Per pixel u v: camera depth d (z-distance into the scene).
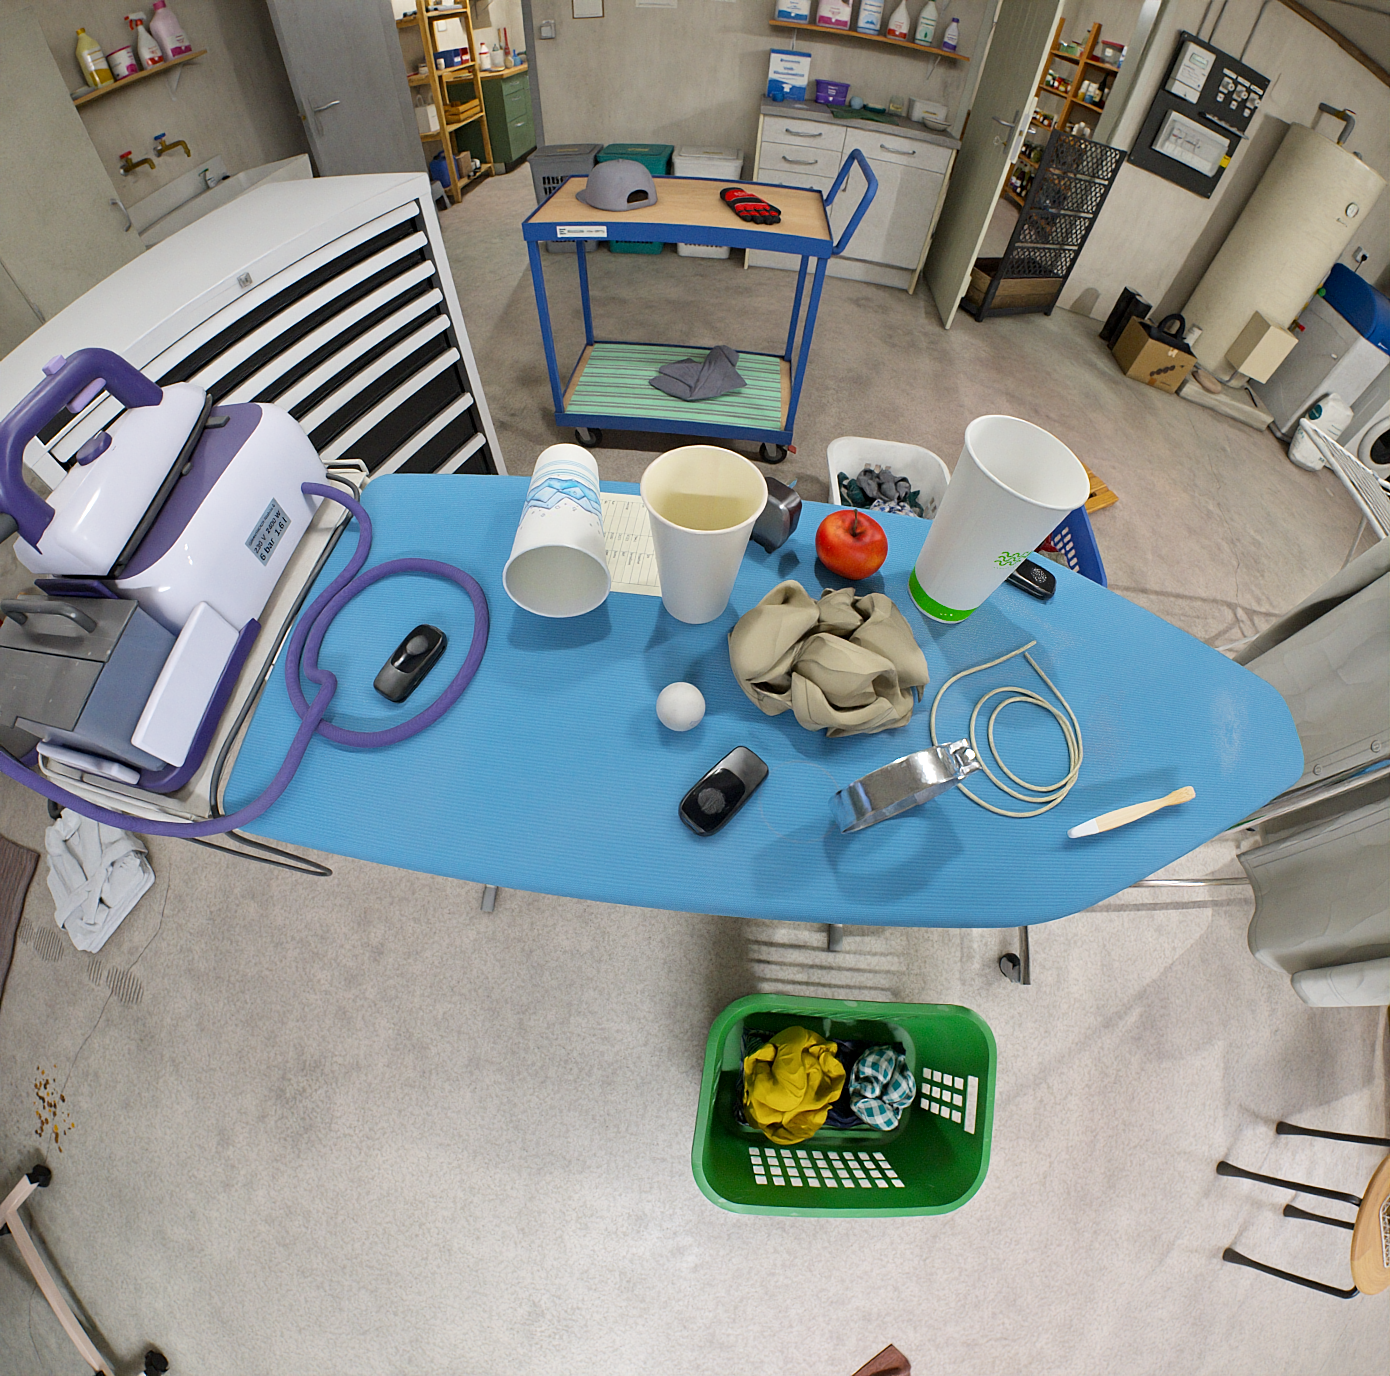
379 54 1.711
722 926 1.199
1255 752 0.449
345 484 0.532
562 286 2.475
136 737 0.323
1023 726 0.451
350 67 1.599
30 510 0.261
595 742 0.430
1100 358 2.537
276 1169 0.868
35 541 0.275
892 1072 0.975
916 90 1.905
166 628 0.373
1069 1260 0.830
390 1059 1.020
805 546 0.528
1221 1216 0.824
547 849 0.391
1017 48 1.373
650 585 0.498
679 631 0.478
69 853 1.064
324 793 0.398
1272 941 0.525
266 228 0.779
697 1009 1.117
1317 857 0.509
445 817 0.397
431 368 1.236
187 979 1.035
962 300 2.546
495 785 0.410
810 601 0.447
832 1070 0.998
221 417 0.420
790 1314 0.811
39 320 0.897
